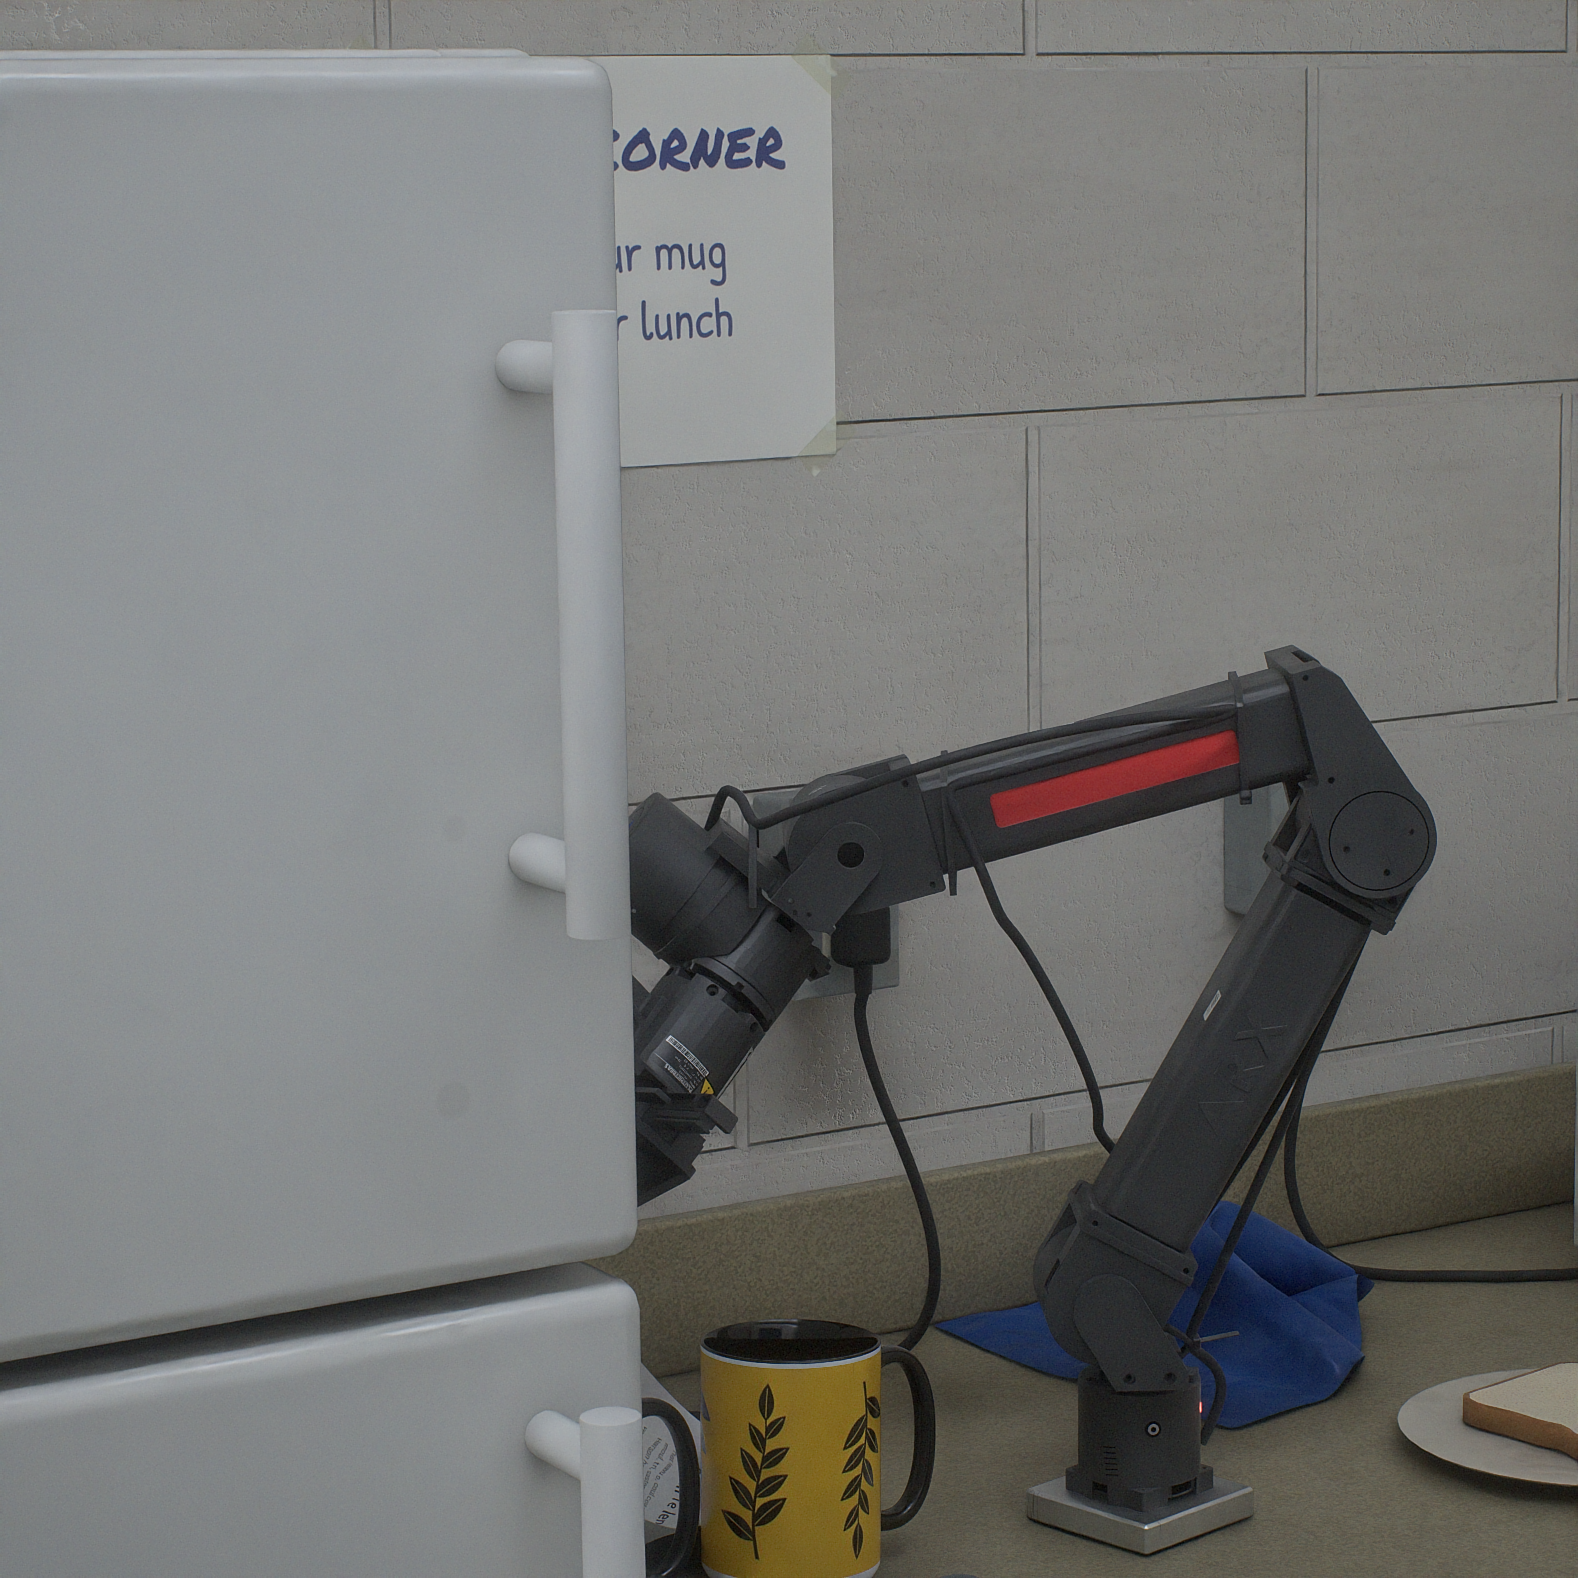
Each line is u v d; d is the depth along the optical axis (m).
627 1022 1.480
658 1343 2.295
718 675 2.282
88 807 1.360
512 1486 1.478
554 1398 1.482
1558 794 2.617
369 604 1.403
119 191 1.338
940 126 2.312
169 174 1.346
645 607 2.253
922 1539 2.030
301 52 1.435
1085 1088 2.452
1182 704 1.971
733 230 2.249
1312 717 1.949
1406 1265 2.503
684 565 2.262
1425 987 2.580
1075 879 2.428
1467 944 2.594
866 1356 1.930
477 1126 1.451
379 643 1.407
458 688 1.425
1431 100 2.491
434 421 1.407
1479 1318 2.390
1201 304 2.422
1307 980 1.986
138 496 1.355
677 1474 2.018
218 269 1.359
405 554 1.408
